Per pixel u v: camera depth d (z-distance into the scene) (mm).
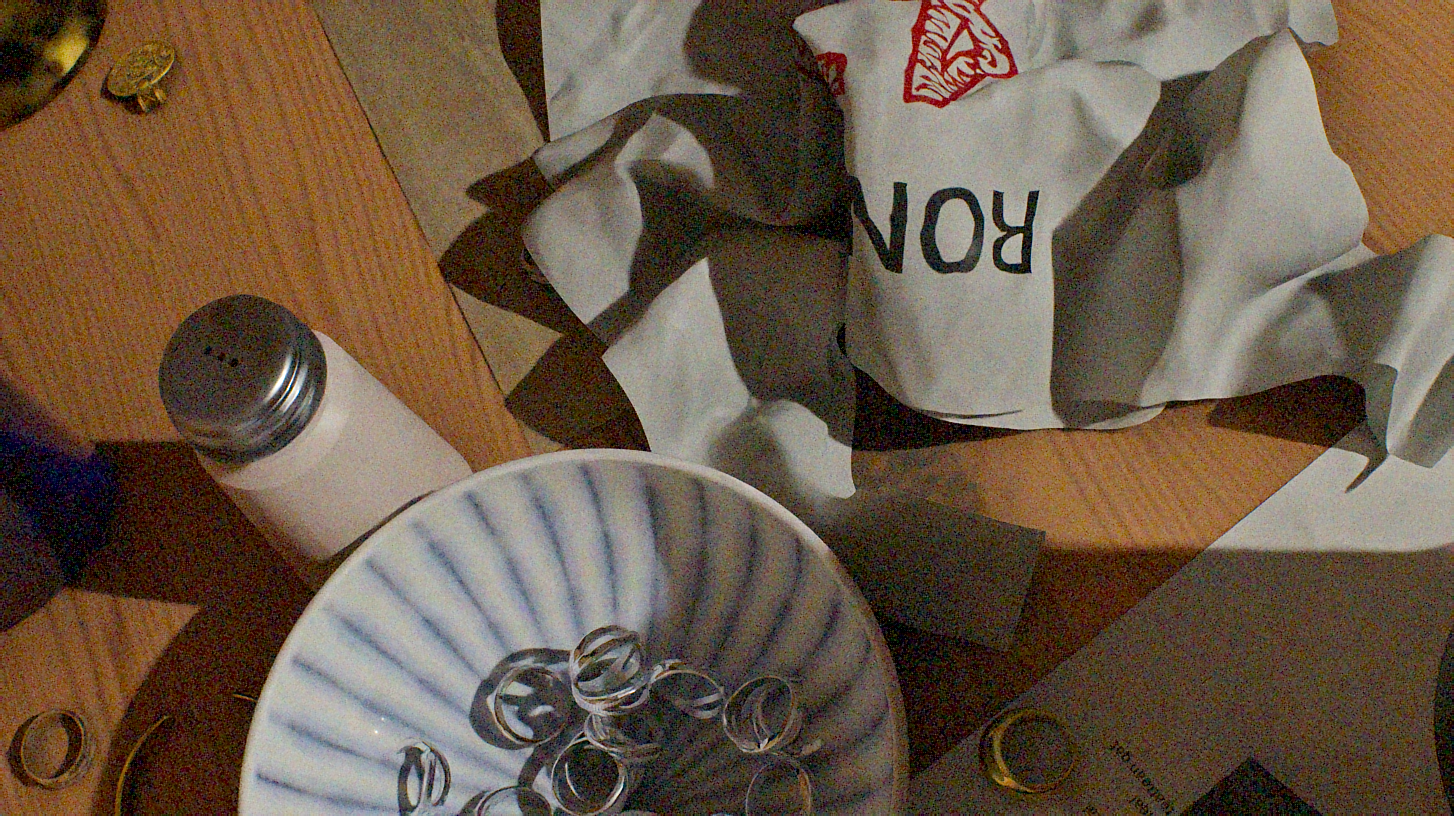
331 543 466
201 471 548
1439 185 493
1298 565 455
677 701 462
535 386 532
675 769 462
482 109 583
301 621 454
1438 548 448
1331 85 515
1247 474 470
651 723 466
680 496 457
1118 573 467
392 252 567
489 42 595
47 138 626
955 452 493
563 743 472
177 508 544
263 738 445
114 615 532
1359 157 503
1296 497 463
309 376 430
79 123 625
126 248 594
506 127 577
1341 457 465
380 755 468
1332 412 472
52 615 538
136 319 580
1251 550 460
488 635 479
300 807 451
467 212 566
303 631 454
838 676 442
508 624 480
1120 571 467
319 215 580
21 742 521
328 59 609
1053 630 464
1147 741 445
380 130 589
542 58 586
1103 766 445
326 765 460
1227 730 442
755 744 440
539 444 523
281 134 599
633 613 475
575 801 465
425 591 474
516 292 548
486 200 566
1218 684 447
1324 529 458
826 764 442
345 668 466
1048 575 471
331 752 462
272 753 447
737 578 462
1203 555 463
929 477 491
